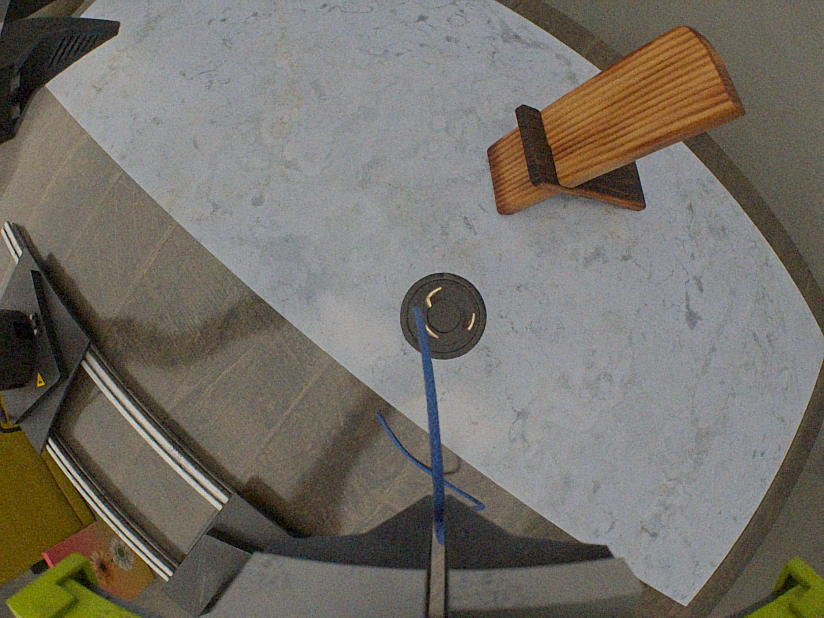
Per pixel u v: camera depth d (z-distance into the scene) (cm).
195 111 35.3
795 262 35.7
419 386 34.1
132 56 35.7
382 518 33.5
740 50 27.7
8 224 32.5
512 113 35.7
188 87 35.4
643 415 34.3
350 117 35.4
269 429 33.8
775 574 68.6
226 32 35.9
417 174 35.1
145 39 35.9
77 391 33.5
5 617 67.2
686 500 33.8
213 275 34.5
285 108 35.4
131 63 35.7
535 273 34.8
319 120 35.3
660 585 33.2
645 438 34.1
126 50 35.8
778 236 35.8
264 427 33.8
